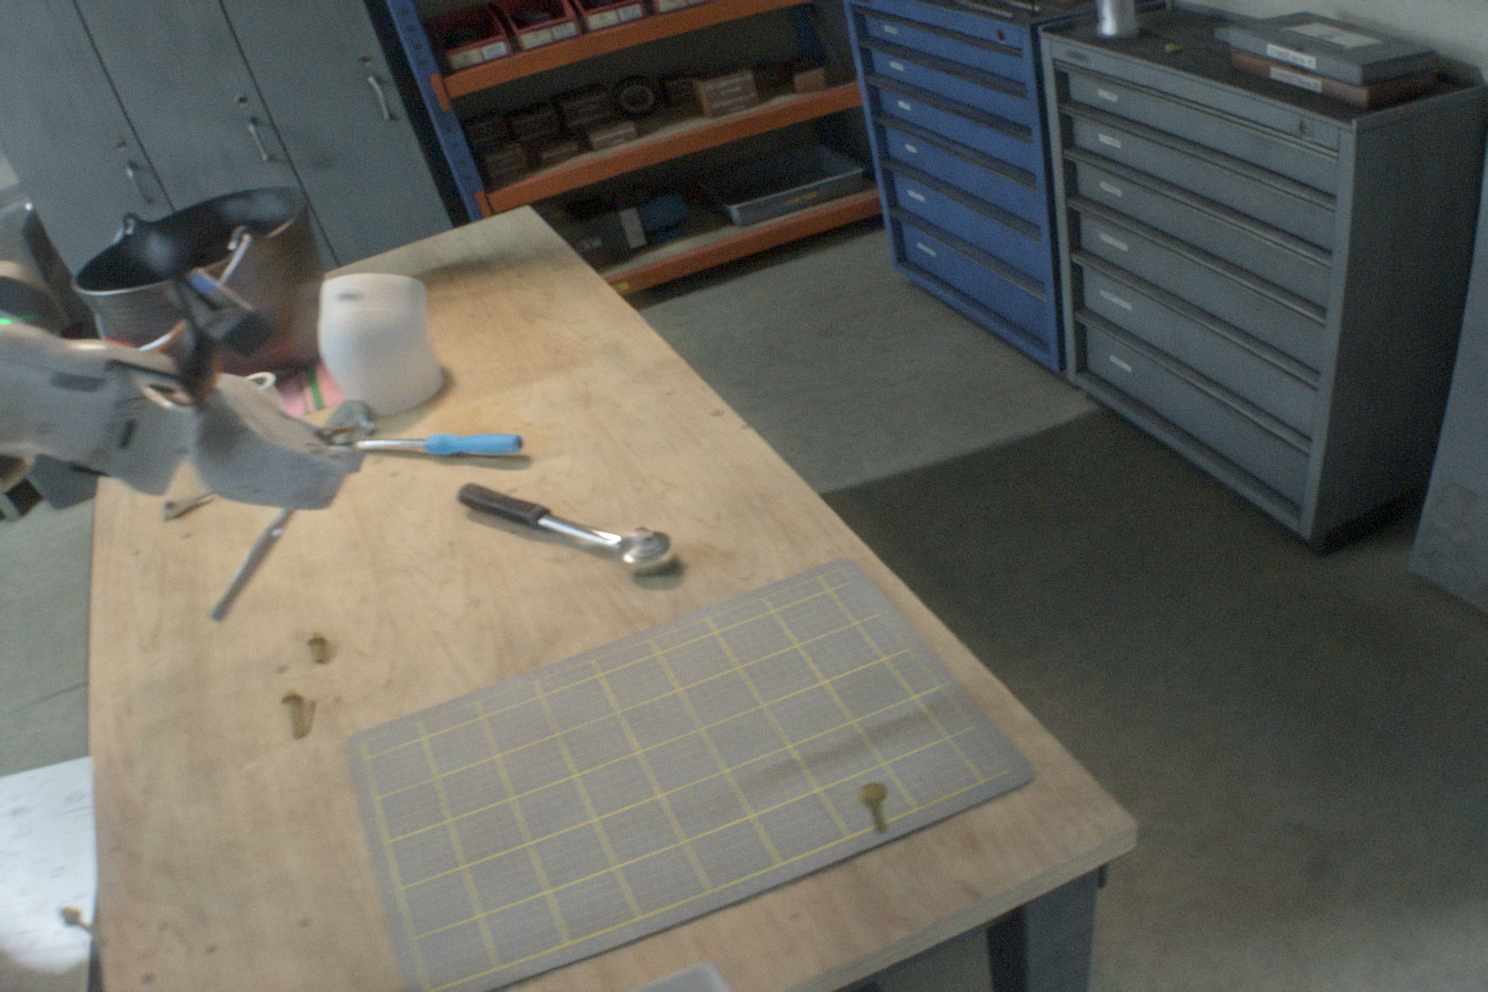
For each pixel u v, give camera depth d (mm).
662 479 1161
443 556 1121
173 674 1045
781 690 898
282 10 2387
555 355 1416
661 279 3204
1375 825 1542
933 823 774
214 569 1175
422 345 1357
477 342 1485
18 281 692
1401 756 1628
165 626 1109
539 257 1676
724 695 904
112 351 663
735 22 3291
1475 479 1690
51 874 1029
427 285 1672
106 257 1495
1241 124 1617
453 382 1408
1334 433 1786
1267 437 1977
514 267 1663
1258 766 1677
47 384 621
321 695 987
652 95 3119
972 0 2223
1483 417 1615
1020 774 791
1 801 1126
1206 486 2227
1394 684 1742
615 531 1105
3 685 2385
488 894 784
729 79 2990
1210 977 1412
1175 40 1816
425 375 1371
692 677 926
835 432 2602
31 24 2159
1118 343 2240
